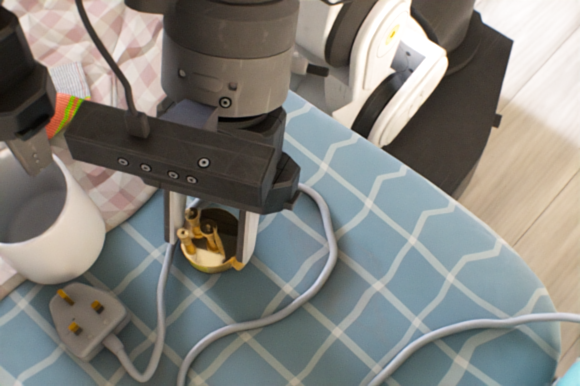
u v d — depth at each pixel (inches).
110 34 29.47
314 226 26.63
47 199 26.81
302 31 39.44
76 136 19.37
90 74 28.90
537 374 24.77
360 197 26.96
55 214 26.66
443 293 25.70
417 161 57.09
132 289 26.00
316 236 26.50
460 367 24.85
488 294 25.66
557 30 68.49
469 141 57.55
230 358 25.12
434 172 56.75
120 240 26.62
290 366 24.98
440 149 57.38
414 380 24.74
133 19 29.69
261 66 20.74
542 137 64.92
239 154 19.14
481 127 57.93
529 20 68.92
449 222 26.57
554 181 63.51
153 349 25.28
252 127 22.22
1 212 25.58
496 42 60.45
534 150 64.52
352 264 26.12
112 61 17.96
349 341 25.22
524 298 25.60
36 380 25.03
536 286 25.78
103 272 26.23
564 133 65.00
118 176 27.38
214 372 24.97
